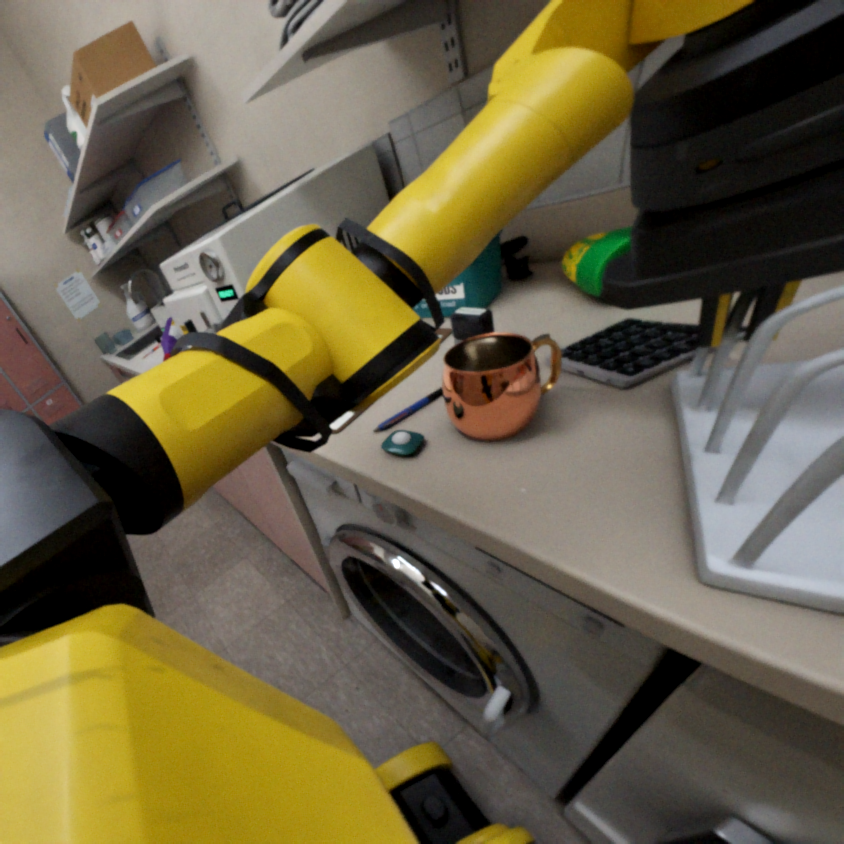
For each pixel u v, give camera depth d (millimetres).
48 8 1256
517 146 157
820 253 157
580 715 371
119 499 199
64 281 2333
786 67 128
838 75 126
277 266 231
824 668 149
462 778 662
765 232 160
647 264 192
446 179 183
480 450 358
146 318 2358
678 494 220
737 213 159
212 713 58
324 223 679
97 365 2587
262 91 500
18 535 118
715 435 207
